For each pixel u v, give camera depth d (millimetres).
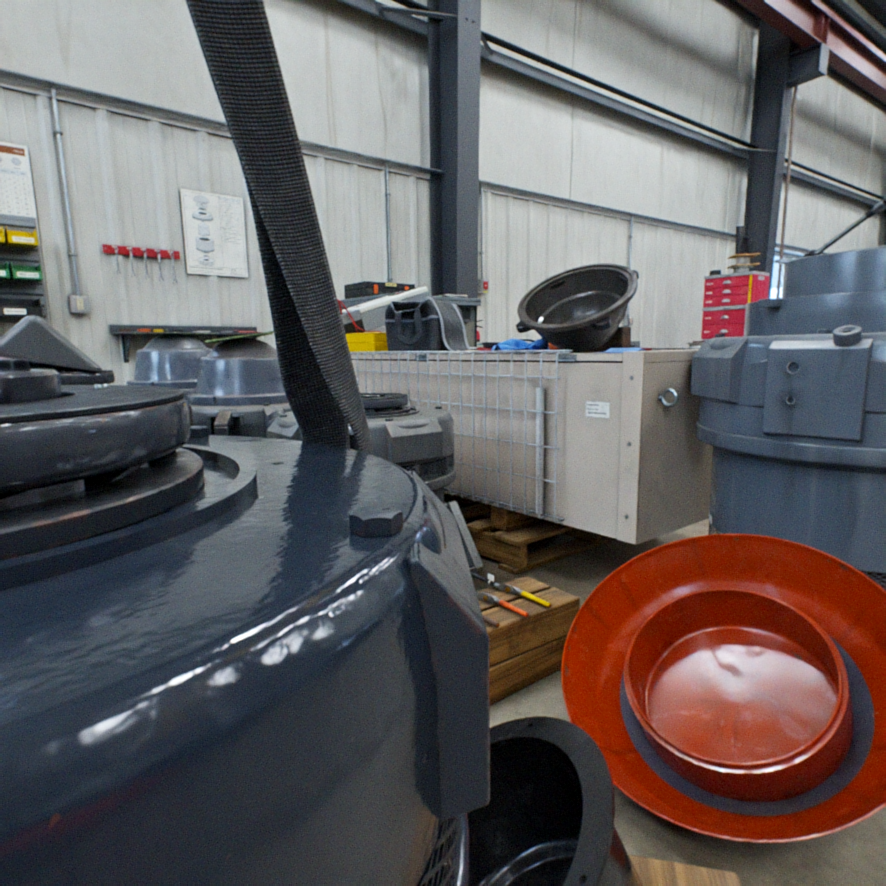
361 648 192
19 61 3751
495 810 893
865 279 1440
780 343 1411
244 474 336
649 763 1174
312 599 186
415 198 5468
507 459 2216
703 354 1678
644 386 1764
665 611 1319
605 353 1862
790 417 1400
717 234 8817
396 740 205
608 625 1382
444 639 238
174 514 256
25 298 3756
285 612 177
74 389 372
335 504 296
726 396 1532
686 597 1311
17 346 1269
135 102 3948
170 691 144
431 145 5492
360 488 329
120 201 4035
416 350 2747
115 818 129
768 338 1455
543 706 1391
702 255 8670
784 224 9018
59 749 126
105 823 128
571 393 1960
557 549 2402
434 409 1955
